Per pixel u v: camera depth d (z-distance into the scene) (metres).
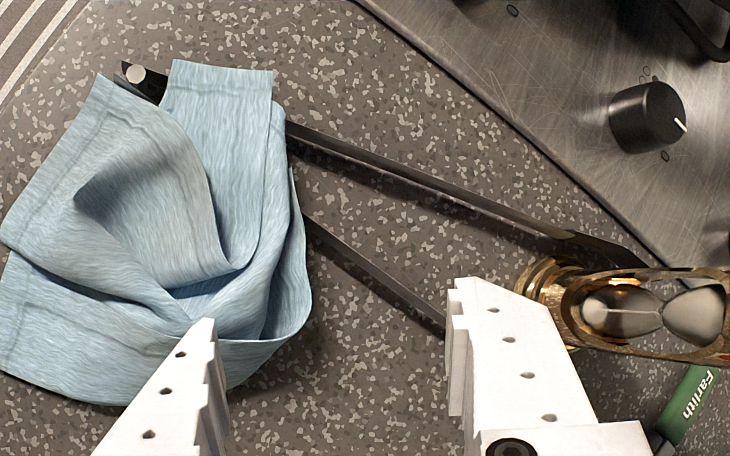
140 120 0.219
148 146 0.211
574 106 0.296
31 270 0.216
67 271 0.199
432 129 0.276
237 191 0.224
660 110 0.281
